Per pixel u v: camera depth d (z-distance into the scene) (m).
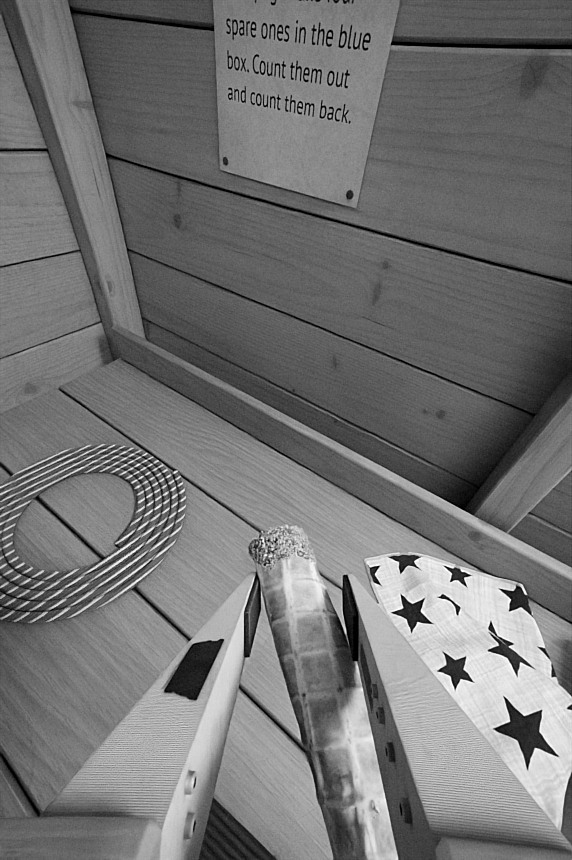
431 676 0.085
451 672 0.362
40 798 0.299
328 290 0.488
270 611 0.137
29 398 0.711
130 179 0.590
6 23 0.481
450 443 0.506
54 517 0.472
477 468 0.502
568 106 0.288
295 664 0.122
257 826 0.296
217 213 0.526
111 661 0.364
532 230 0.335
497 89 0.304
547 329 0.368
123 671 0.359
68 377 0.757
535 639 0.404
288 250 0.490
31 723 0.329
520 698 0.343
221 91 0.430
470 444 0.488
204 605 0.409
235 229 0.522
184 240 0.592
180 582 0.425
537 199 0.323
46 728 0.327
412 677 0.085
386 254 0.419
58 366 0.729
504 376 0.416
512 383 0.415
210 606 0.409
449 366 0.447
